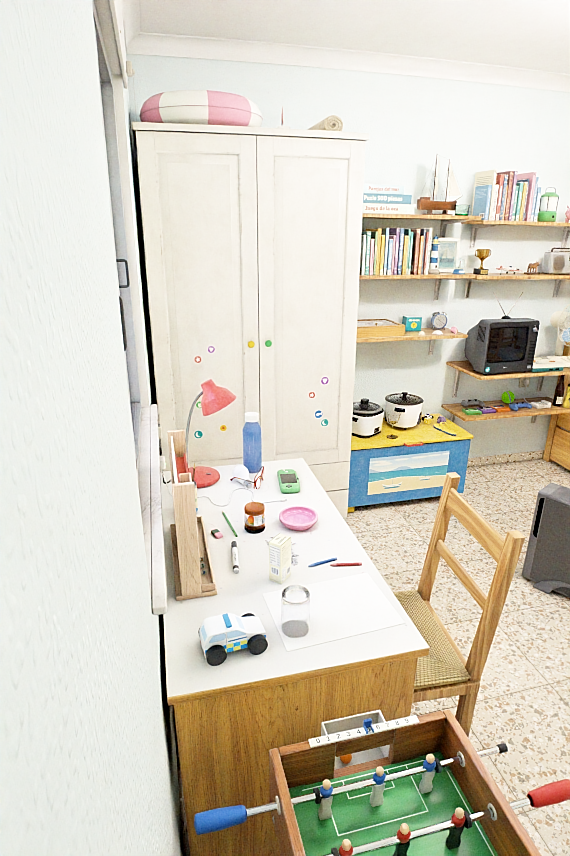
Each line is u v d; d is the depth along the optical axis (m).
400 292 3.252
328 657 1.150
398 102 2.864
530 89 3.010
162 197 2.225
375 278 2.902
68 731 0.234
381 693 1.207
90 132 0.553
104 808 0.302
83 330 0.396
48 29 0.325
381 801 0.950
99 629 0.352
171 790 1.108
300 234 2.412
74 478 0.309
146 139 2.129
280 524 1.672
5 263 0.197
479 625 1.432
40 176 0.274
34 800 0.174
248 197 2.302
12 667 0.166
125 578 0.559
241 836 1.269
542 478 3.667
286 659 1.144
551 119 3.101
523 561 2.742
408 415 3.211
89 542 0.343
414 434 3.214
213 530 1.615
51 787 0.196
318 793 0.903
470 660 1.463
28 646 0.186
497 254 3.321
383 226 3.084
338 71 2.738
